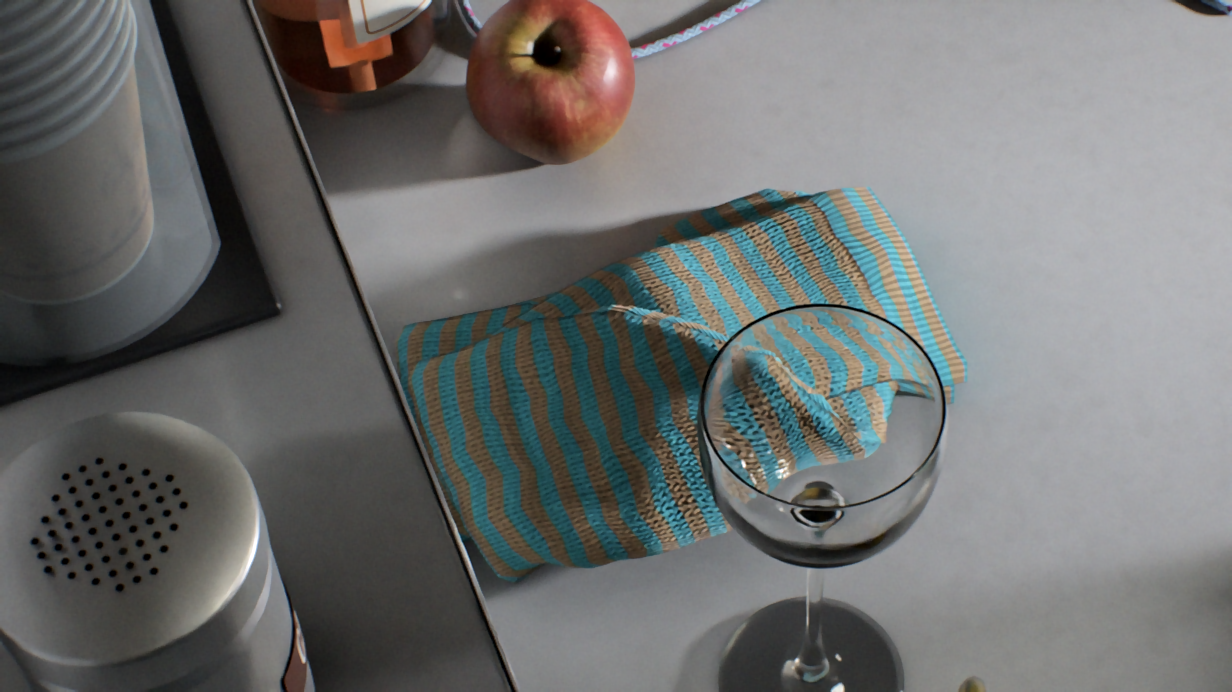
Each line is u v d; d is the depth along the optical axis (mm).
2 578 534
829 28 929
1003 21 927
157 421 557
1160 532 799
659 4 939
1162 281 856
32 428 671
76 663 524
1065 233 869
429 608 635
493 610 792
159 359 683
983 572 793
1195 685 767
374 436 665
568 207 885
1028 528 802
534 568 783
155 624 526
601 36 854
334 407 671
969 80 911
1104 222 871
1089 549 796
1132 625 780
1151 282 856
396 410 670
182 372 680
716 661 779
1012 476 813
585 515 771
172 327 683
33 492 545
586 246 874
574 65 850
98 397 676
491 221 882
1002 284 858
